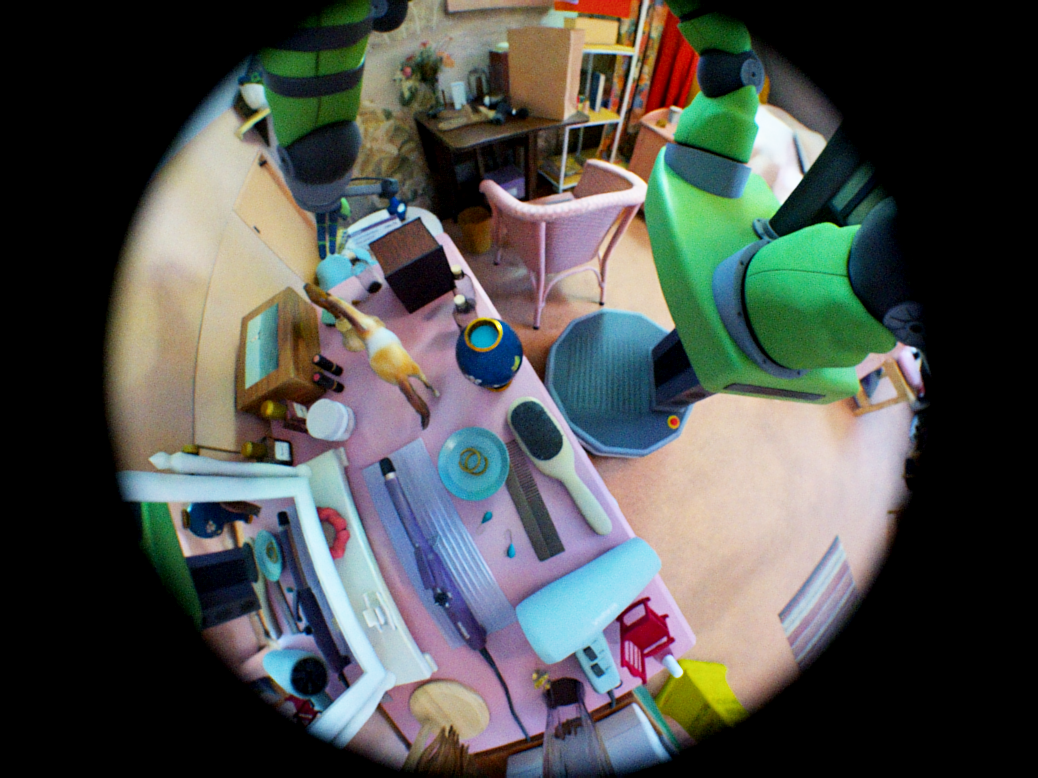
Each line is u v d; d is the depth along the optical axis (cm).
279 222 80.6
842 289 12.6
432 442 39.3
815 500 92.2
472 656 27.4
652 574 26.5
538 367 126.4
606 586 25.4
